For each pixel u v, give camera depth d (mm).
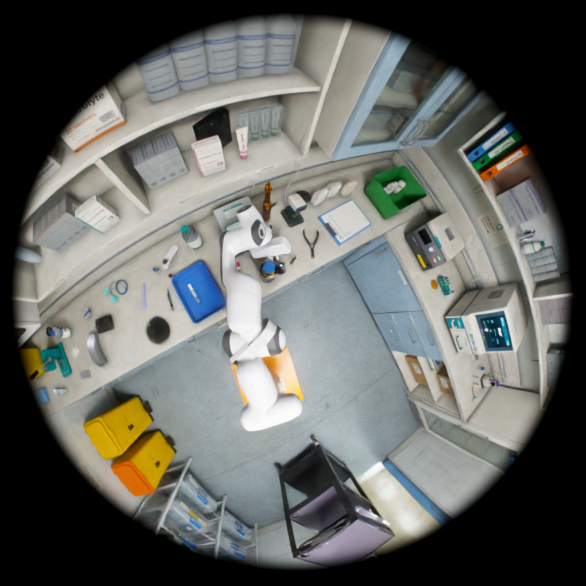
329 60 267
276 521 1459
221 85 292
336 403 1830
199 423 1563
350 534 675
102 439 857
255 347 539
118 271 849
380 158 1265
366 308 2044
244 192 959
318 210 1109
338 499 1051
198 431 1546
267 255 872
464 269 1219
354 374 1910
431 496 1014
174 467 1338
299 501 1562
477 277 1140
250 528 1382
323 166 1073
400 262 1197
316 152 871
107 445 857
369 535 686
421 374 1747
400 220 1221
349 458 1749
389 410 1917
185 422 1538
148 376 1543
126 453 1042
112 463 900
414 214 1262
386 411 1909
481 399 1164
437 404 1466
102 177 403
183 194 503
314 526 970
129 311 835
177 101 267
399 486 1775
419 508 1749
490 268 987
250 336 545
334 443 1755
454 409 1274
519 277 814
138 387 1501
